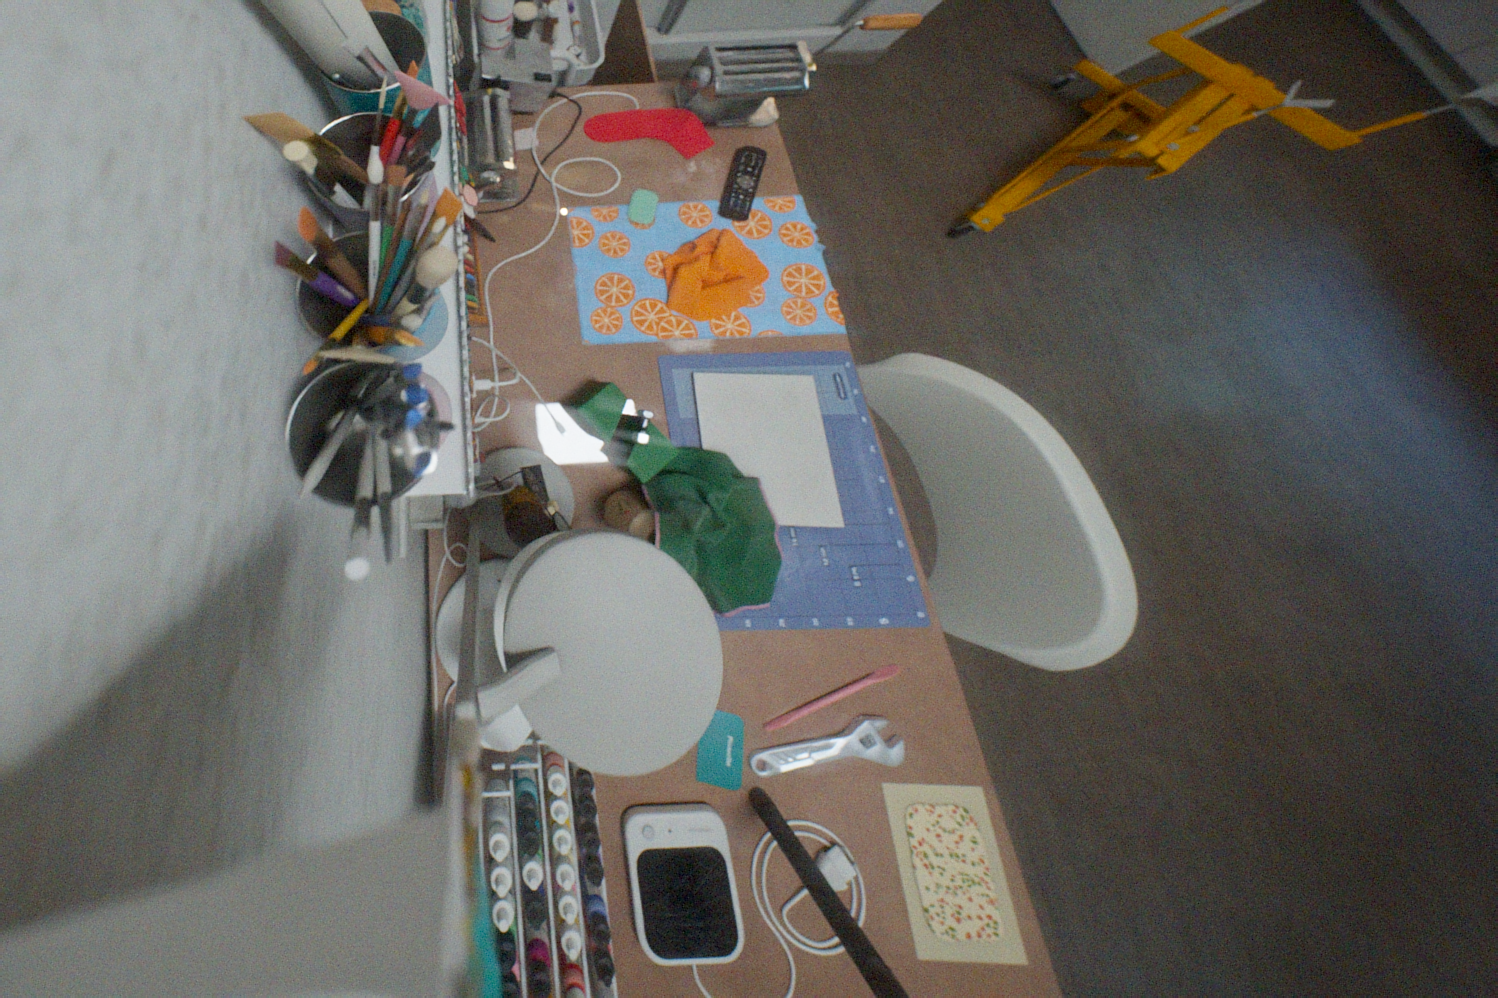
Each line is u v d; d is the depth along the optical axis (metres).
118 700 0.127
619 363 0.770
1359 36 1.854
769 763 0.592
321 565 0.285
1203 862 1.081
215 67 0.197
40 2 0.117
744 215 0.830
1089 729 1.164
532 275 0.824
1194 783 1.127
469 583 0.410
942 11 1.938
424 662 0.659
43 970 0.066
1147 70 1.820
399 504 0.541
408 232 0.215
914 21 0.740
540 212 0.865
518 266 0.830
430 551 0.685
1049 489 0.635
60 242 0.118
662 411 0.744
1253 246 1.573
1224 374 1.438
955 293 1.540
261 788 0.199
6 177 0.105
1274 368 1.441
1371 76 1.790
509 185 0.869
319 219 0.320
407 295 0.233
